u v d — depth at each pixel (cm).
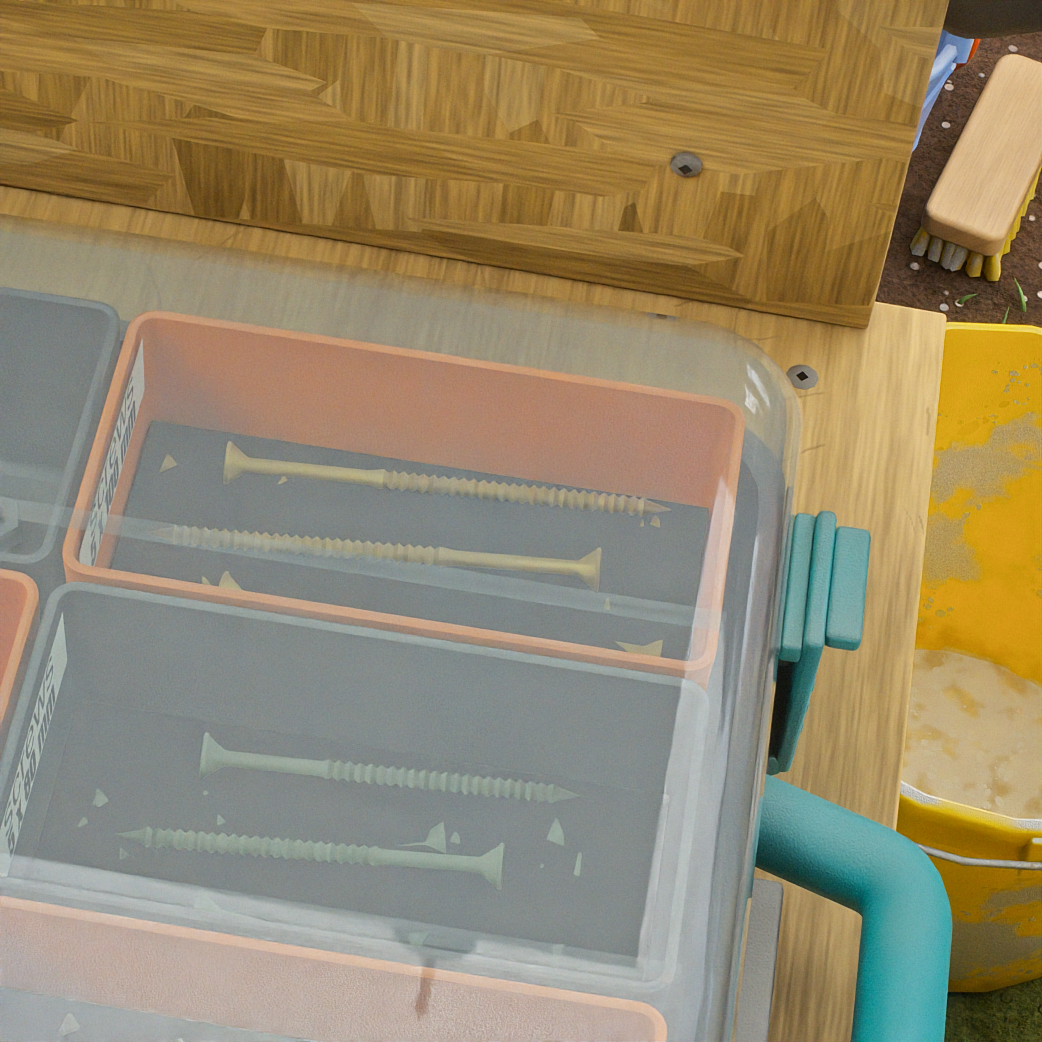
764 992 57.9
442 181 73.4
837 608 62.0
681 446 65.9
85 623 61.4
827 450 73.0
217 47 70.9
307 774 61.9
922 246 193.2
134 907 56.2
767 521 65.6
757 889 59.3
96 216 75.9
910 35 67.1
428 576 65.6
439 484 66.1
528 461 67.1
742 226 73.0
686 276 74.8
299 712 62.8
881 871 61.2
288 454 60.9
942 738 171.1
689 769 59.2
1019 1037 160.7
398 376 62.8
